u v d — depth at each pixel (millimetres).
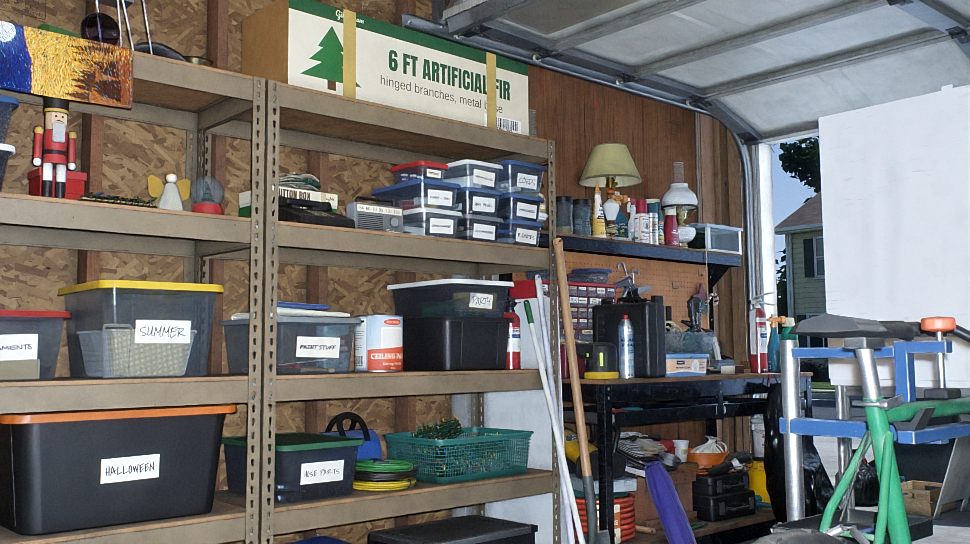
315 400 3306
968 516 5611
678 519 3570
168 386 2450
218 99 2885
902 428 1482
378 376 2905
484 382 3199
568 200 3935
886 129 3136
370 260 3464
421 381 3015
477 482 3146
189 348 2585
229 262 3203
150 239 2908
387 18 3746
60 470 2296
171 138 3097
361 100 2939
